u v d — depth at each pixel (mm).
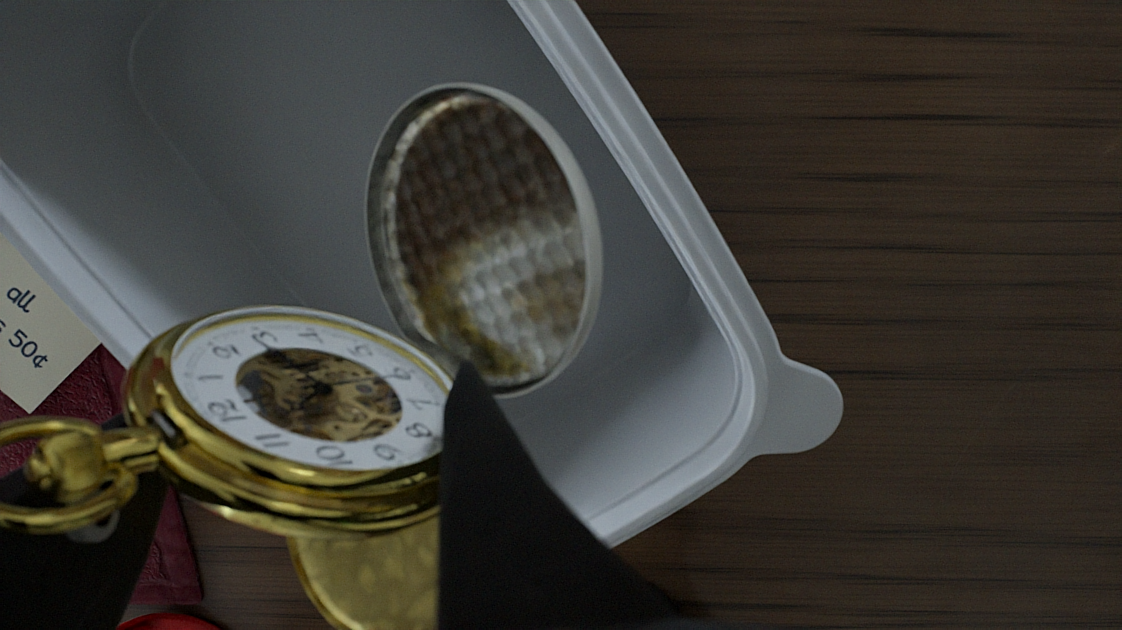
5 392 256
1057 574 276
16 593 84
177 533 278
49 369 252
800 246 232
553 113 218
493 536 64
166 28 212
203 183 229
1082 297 235
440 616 56
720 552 276
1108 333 240
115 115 208
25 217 168
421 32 211
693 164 223
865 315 240
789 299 238
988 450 257
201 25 212
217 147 225
